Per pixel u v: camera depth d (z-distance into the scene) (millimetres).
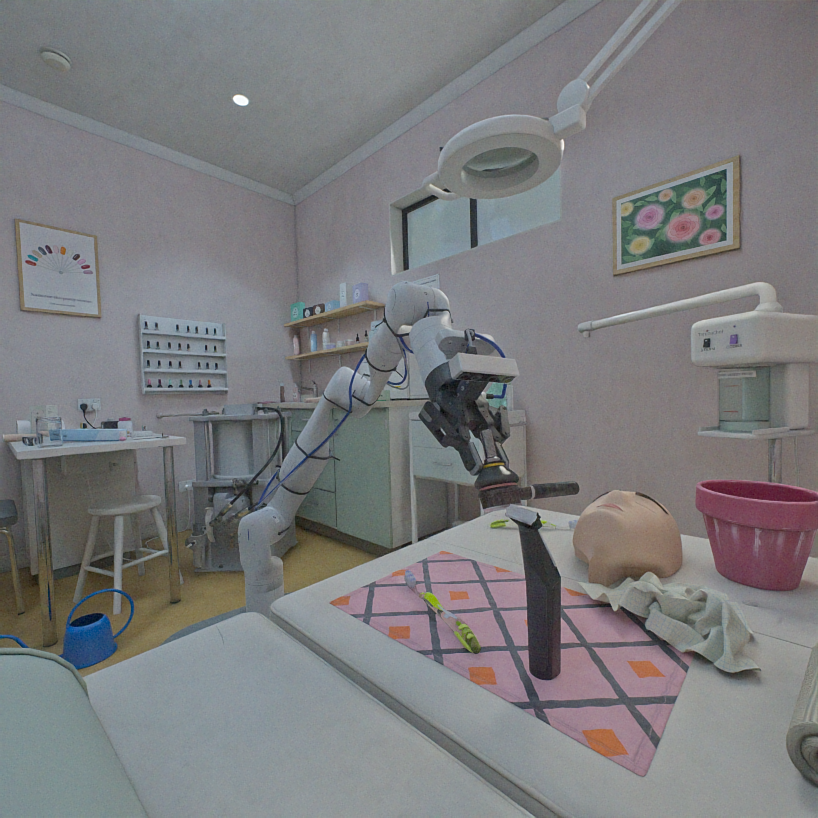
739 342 872
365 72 2224
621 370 1814
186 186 2963
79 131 2523
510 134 578
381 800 274
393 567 653
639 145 1724
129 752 318
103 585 2079
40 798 206
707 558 653
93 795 219
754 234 1482
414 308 652
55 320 2447
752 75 1466
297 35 1988
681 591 504
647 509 619
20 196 2334
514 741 318
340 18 1906
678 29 1611
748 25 1467
